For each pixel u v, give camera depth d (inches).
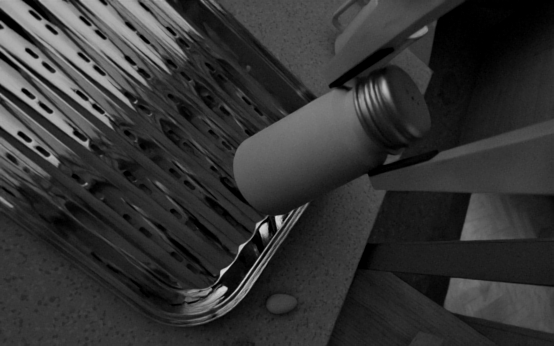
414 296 15.29
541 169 3.60
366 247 13.80
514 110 59.90
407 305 14.99
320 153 5.59
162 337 8.96
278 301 10.06
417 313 15.11
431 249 10.49
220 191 10.60
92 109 9.52
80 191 8.89
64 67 9.54
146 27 10.97
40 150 8.87
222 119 11.21
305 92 11.80
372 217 13.00
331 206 12.33
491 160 4.00
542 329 64.79
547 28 66.18
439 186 4.72
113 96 9.91
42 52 9.37
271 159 6.35
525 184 3.79
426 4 3.90
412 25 4.19
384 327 14.20
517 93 62.03
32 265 8.18
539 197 75.85
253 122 11.76
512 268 7.83
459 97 72.66
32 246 8.28
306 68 13.52
